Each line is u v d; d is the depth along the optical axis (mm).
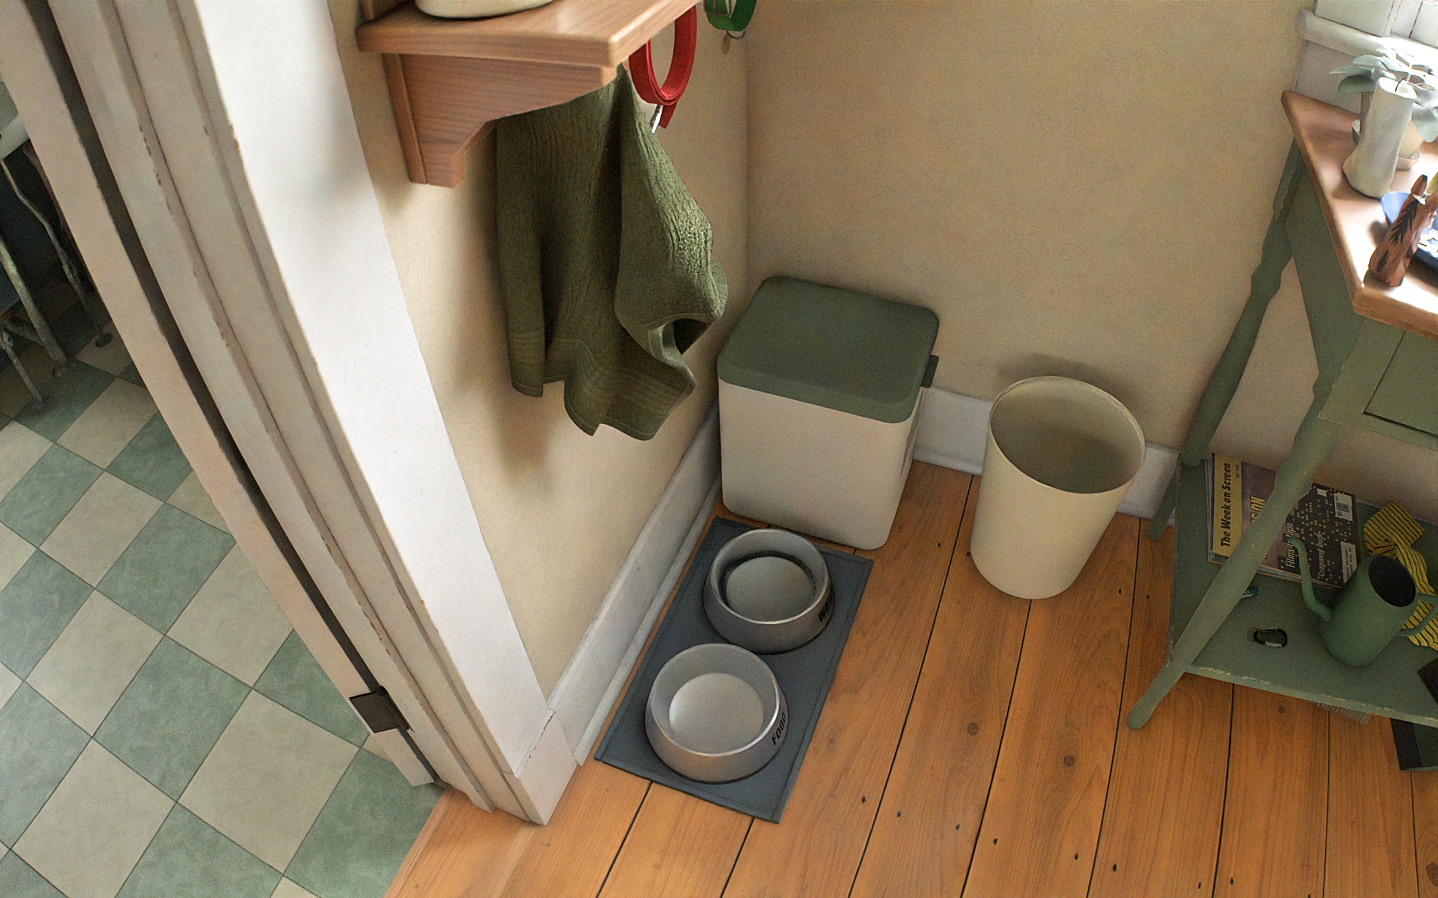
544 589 999
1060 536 1211
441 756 999
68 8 384
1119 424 1266
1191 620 1001
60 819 1037
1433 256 601
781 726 1174
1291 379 1190
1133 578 1368
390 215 593
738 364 1247
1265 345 1174
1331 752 1110
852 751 1182
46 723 1150
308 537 691
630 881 1054
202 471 668
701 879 1056
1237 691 1206
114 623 1302
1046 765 1151
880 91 1153
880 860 1068
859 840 1089
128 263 526
